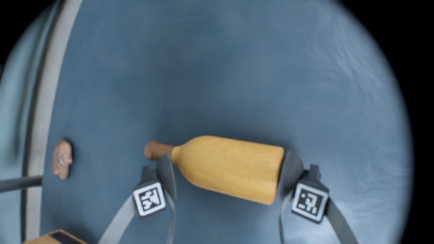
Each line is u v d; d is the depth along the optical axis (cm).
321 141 16.6
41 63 37.1
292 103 17.2
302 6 15.8
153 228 23.6
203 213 21.2
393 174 14.6
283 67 17.1
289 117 17.4
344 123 15.8
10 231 39.8
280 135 17.8
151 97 22.2
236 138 19.2
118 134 24.3
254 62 18.0
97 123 25.4
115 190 25.2
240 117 18.9
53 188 30.1
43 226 32.4
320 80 16.1
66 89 27.2
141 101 22.7
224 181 15.2
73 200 28.5
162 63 21.3
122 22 22.8
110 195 25.6
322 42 15.7
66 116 27.5
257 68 17.9
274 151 14.5
